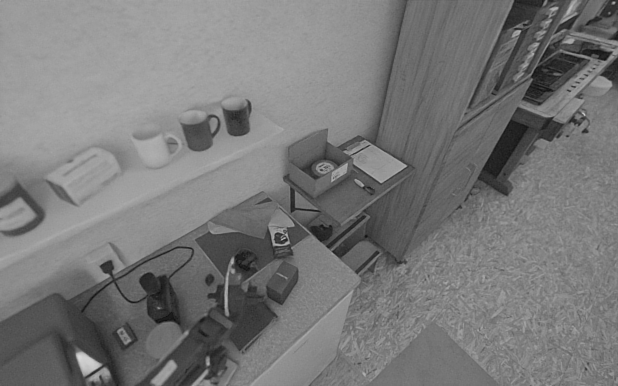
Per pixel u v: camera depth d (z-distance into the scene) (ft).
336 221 4.292
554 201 8.999
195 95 3.135
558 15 5.238
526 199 9.024
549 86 7.815
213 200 4.133
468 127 4.695
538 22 4.735
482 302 6.678
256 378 3.012
